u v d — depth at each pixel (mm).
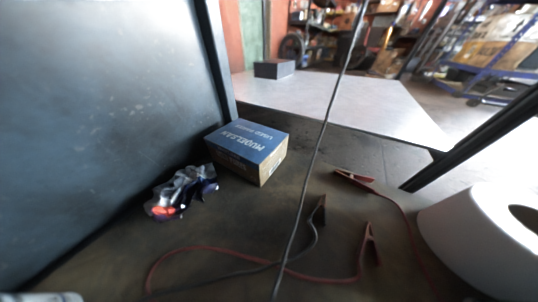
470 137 312
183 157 375
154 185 331
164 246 228
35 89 154
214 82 374
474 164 632
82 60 176
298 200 297
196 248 223
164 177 346
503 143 774
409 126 467
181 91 307
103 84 201
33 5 133
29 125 158
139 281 193
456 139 803
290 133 845
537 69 1238
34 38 141
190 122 355
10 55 133
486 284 174
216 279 192
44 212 192
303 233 245
